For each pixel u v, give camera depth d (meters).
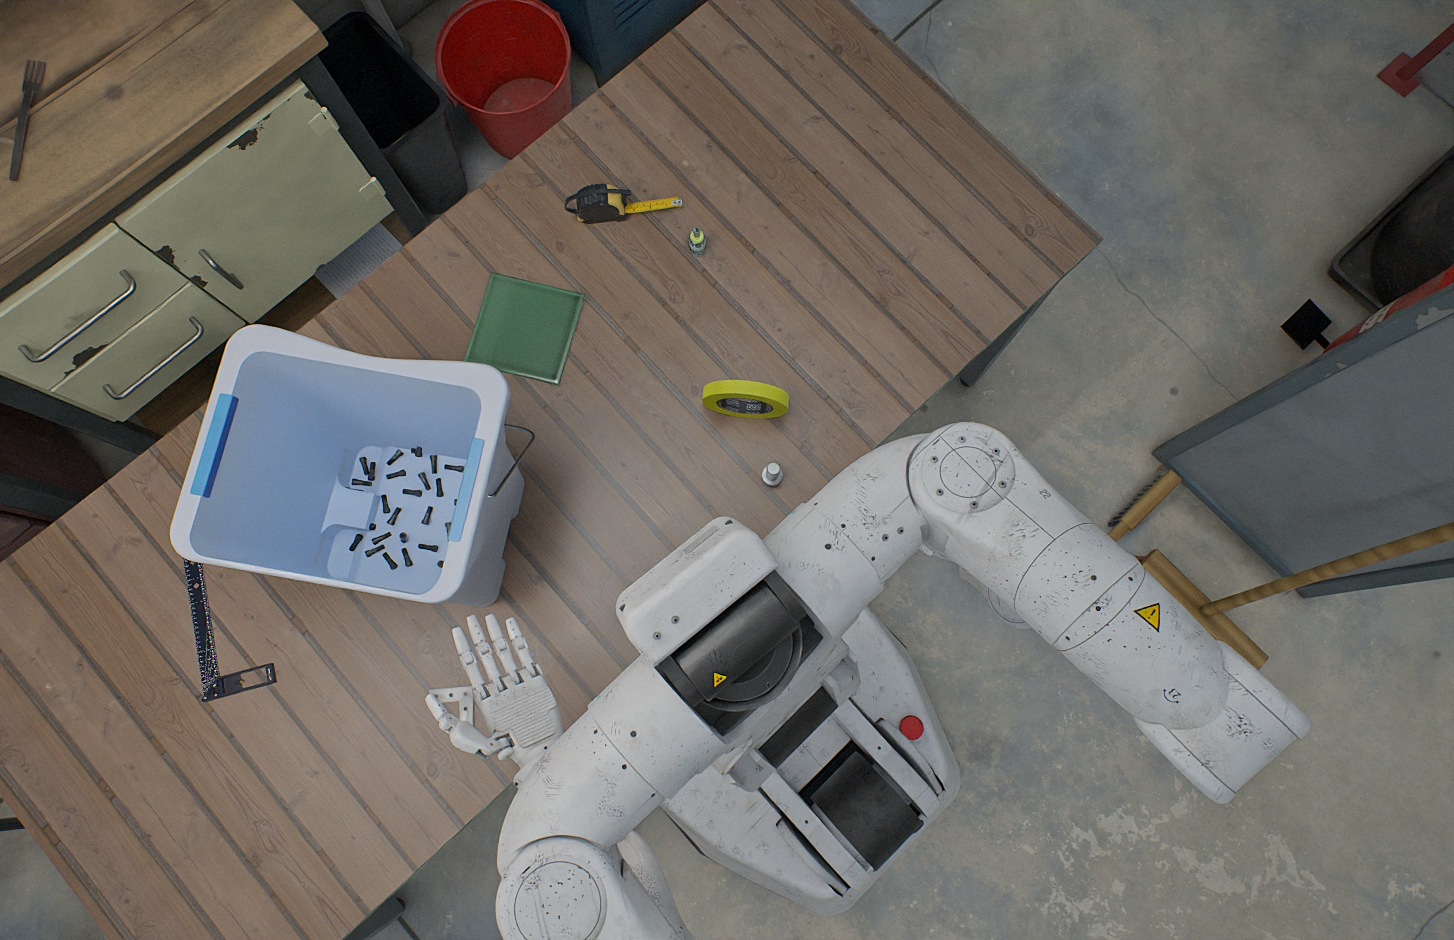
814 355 1.516
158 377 1.768
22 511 1.686
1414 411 1.530
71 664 1.424
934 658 2.131
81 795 1.388
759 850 1.692
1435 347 1.413
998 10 2.455
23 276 1.424
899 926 2.022
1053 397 2.250
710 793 1.711
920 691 1.803
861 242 1.554
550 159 1.585
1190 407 2.245
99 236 1.455
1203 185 2.357
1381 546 1.586
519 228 1.560
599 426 1.494
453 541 1.117
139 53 1.424
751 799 1.709
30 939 2.027
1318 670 2.125
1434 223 2.108
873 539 0.826
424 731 1.403
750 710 0.876
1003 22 2.448
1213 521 2.191
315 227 1.769
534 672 1.170
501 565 1.418
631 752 0.786
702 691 0.773
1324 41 2.432
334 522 1.418
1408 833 2.059
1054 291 2.303
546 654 1.424
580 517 1.465
